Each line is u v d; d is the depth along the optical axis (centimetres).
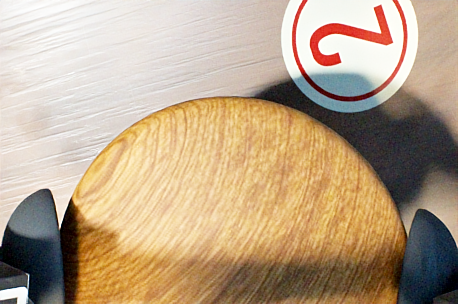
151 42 21.9
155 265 16.3
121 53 22.1
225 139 15.9
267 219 15.8
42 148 23.2
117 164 16.4
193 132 16.0
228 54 21.8
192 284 16.2
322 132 15.9
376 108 21.7
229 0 21.4
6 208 23.9
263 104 16.0
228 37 21.6
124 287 16.6
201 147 15.9
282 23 21.4
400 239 16.2
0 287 13.6
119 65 22.2
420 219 16.5
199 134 15.9
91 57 22.3
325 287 16.0
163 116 16.2
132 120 22.6
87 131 22.9
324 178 15.8
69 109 22.8
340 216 15.9
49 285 15.6
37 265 15.7
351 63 21.3
